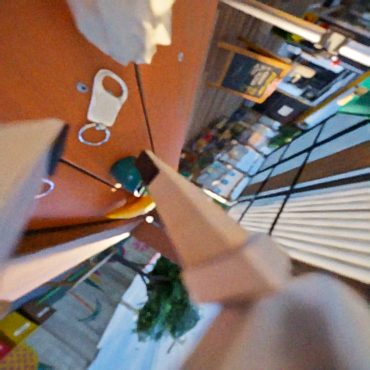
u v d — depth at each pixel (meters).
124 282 6.550
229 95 2.863
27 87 0.073
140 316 4.020
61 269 0.260
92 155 0.148
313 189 2.019
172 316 3.999
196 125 2.733
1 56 0.060
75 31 0.071
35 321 3.024
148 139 0.212
